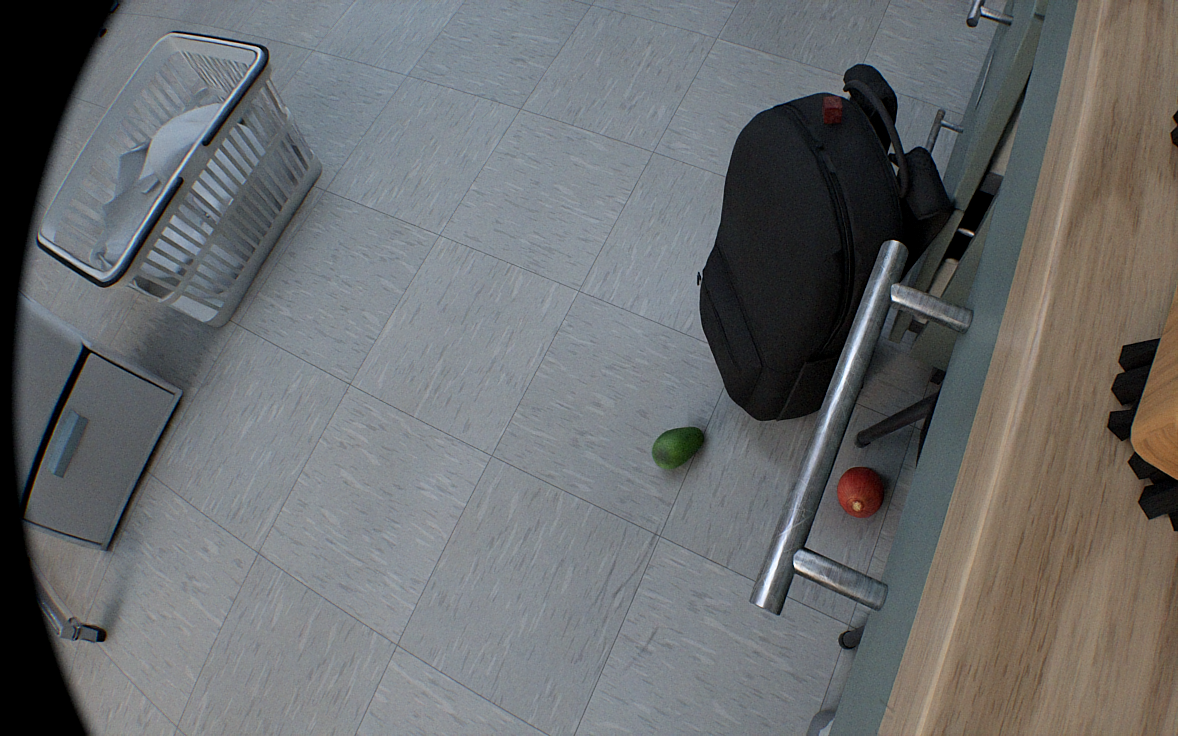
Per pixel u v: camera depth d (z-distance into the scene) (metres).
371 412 1.047
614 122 1.225
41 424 0.797
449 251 1.146
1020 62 0.464
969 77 1.222
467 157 1.217
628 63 1.276
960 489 0.162
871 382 1.019
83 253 1.221
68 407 0.846
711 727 0.864
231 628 0.935
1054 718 0.119
